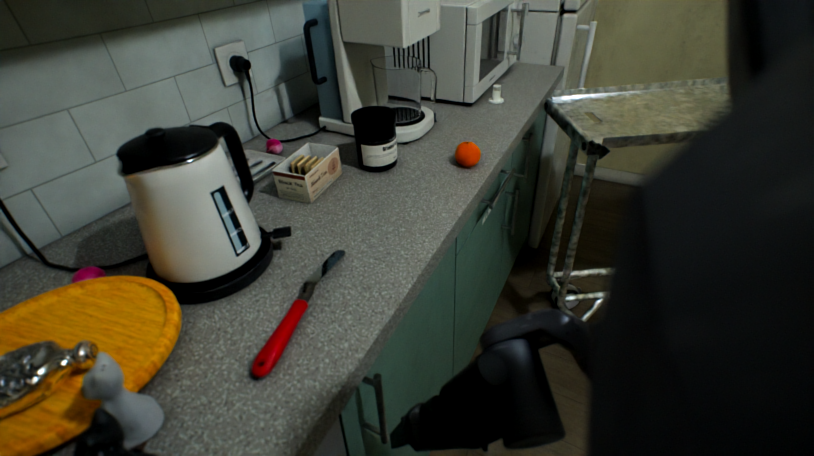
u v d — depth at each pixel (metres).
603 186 2.598
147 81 0.861
